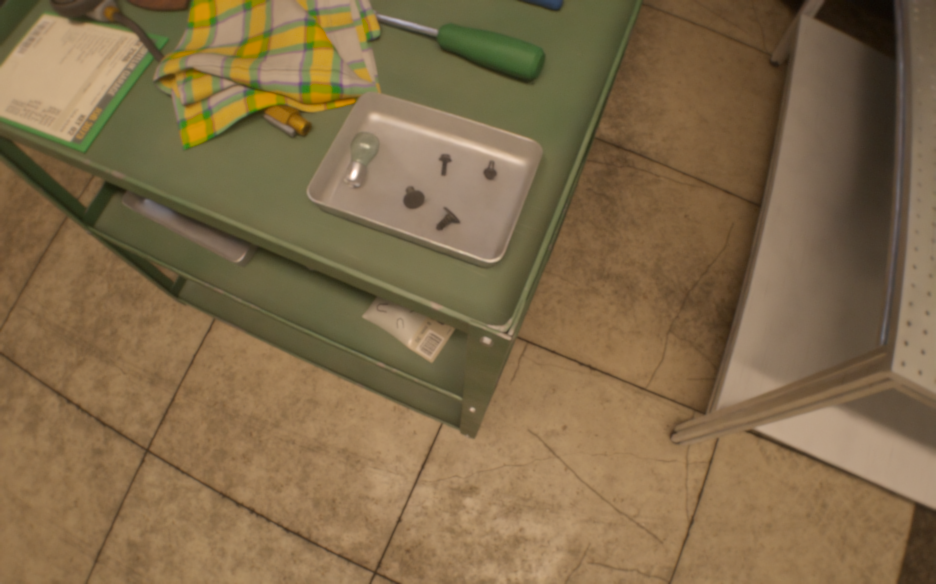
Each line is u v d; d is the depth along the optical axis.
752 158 1.451
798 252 1.106
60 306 1.323
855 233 1.122
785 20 1.643
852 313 1.059
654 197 1.408
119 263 1.361
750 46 1.597
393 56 0.535
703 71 1.554
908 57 0.660
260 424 1.227
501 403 1.241
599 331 1.292
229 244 0.846
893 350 0.513
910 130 0.611
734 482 1.172
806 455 1.190
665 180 1.425
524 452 1.205
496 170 0.488
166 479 1.184
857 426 0.981
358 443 1.214
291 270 0.832
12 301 1.330
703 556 1.121
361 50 0.526
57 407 1.236
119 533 1.140
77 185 1.445
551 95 0.518
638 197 1.408
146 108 0.522
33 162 0.690
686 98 1.517
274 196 0.484
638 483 1.178
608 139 1.466
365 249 0.466
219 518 1.157
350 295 0.818
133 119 0.518
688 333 1.288
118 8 0.577
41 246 1.383
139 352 1.282
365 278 0.415
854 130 1.218
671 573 1.111
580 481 1.182
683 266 1.344
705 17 1.633
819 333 1.046
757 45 1.598
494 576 1.119
